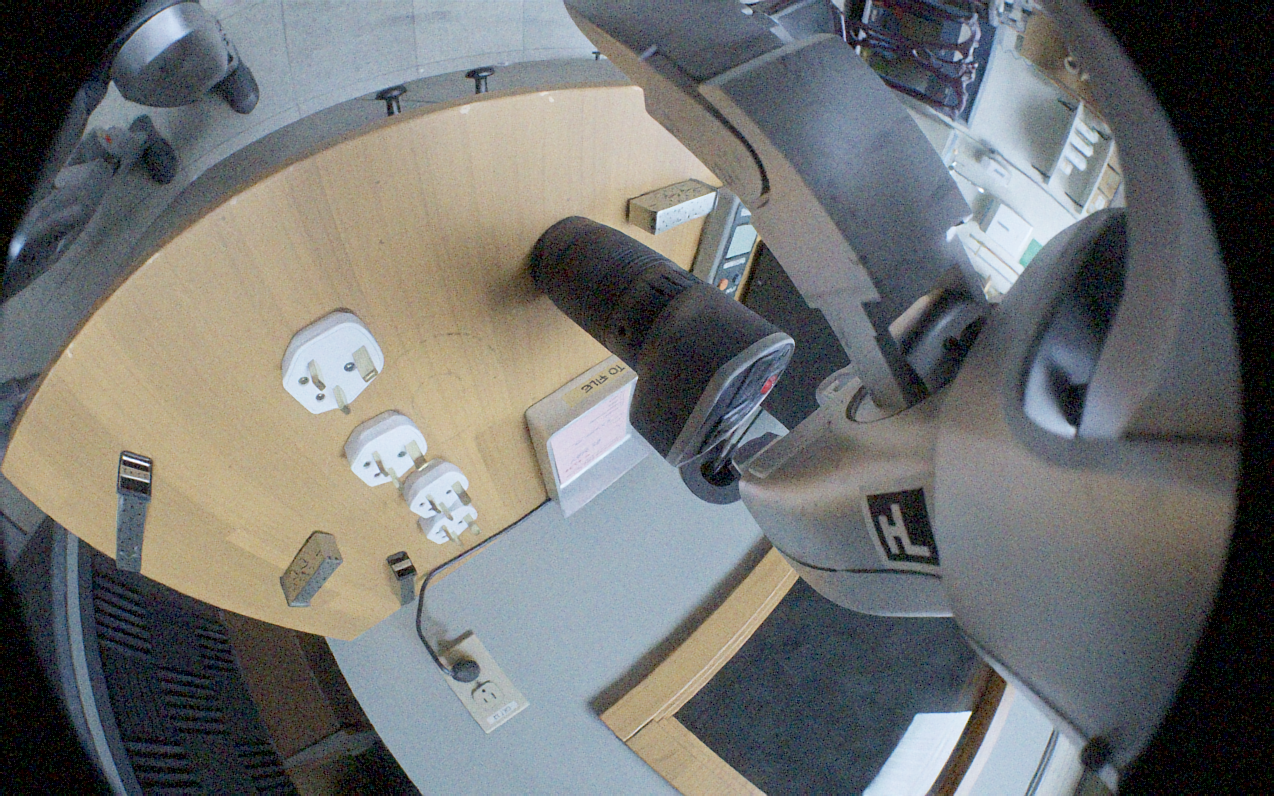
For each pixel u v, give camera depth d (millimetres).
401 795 1164
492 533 461
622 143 208
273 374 148
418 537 346
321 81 451
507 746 333
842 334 55
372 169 125
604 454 538
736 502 546
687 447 159
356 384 172
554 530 506
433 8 475
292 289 132
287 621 258
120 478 73
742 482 99
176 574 133
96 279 237
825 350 438
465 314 224
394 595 384
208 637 822
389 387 216
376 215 142
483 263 208
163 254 69
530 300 256
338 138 114
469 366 256
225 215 85
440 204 163
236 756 502
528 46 708
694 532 516
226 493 153
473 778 300
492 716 350
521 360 292
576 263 204
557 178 199
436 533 326
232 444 145
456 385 259
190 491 129
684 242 331
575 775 318
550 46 742
